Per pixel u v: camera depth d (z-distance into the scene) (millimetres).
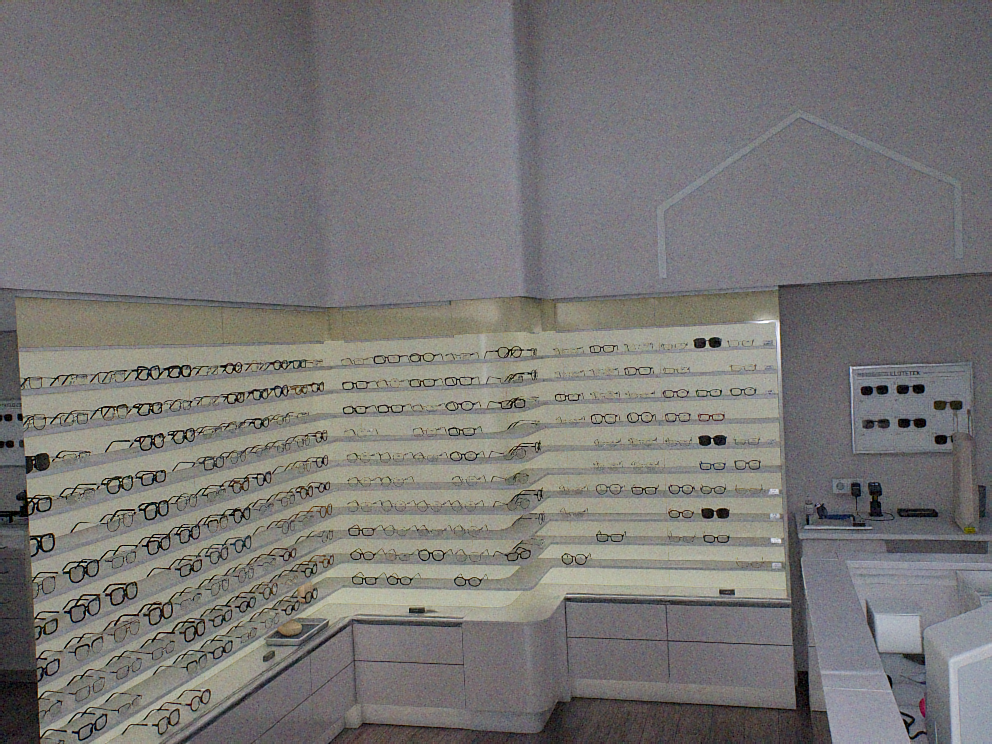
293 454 4767
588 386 5159
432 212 4626
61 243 2954
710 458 5011
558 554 5241
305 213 4533
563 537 5177
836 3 4574
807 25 4611
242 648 3947
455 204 4595
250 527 4350
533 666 4573
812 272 4650
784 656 4731
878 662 2127
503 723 4675
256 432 4112
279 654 4252
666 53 4783
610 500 5155
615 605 4935
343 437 4925
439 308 4680
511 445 5011
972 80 4441
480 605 4864
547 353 5210
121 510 3407
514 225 4527
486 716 4695
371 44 4669
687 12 4749
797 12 4620
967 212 4468
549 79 4932
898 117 4525
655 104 4806
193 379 3676
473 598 4871
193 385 3959
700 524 5039
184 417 3890
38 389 2901
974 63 4436
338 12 4706
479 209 4566
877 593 3055
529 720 4640
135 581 3323
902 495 4937
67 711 2976
